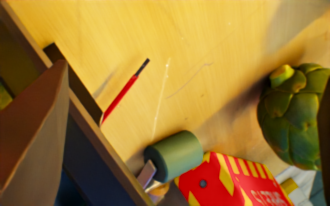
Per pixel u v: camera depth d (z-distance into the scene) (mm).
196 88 616
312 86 665
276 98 675
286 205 962
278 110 670
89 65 464
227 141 820
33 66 326
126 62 492
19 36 329
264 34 606
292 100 666
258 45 619
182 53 537
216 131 760
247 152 922
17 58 328
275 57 673
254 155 960
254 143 905
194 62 565
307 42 693
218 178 793
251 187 855
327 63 798
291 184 1262
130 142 630
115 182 316
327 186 119
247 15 550
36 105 106
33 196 102
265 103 687
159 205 878
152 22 466
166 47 511
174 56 532
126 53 481
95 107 388
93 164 319
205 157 802
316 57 753
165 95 587
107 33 443
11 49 329
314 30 676
